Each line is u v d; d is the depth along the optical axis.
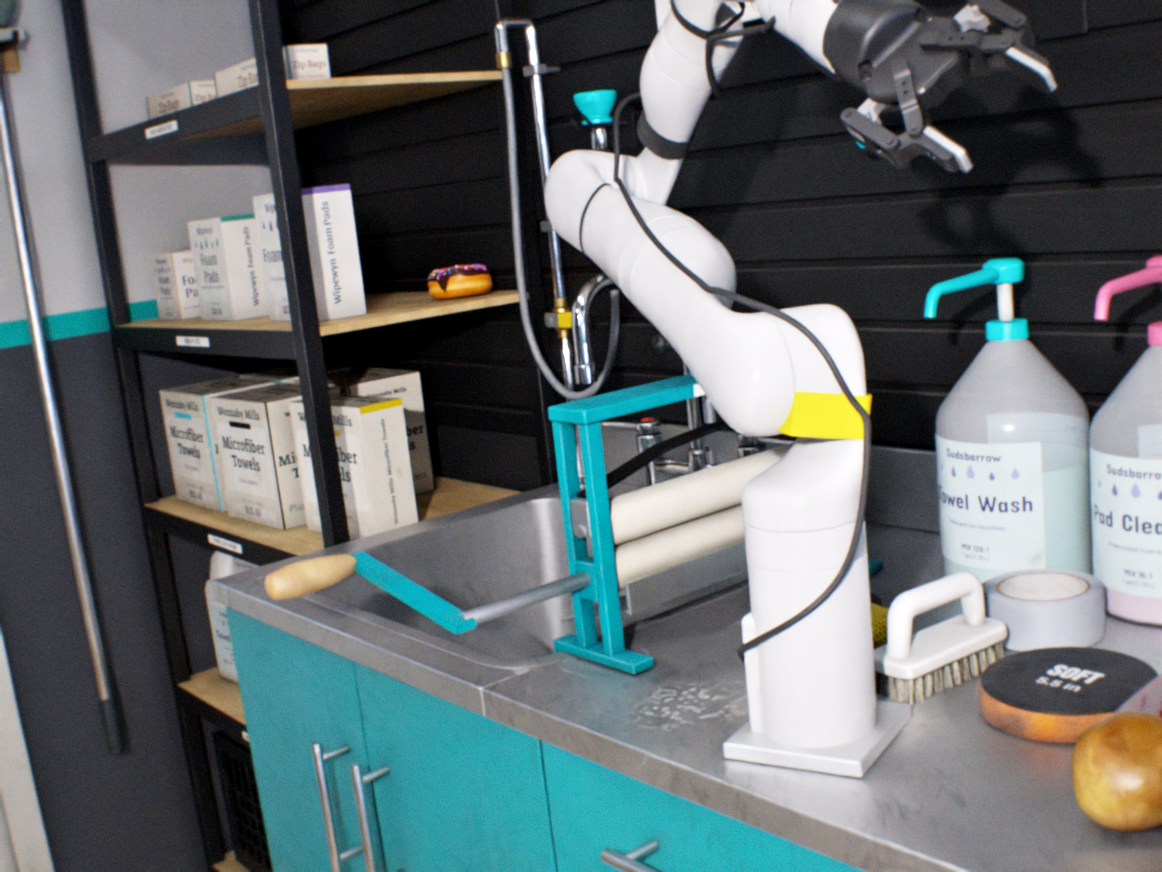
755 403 0.931
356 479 1.958
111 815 2.474
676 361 1.879
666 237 1.109
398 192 2.385
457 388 2.333
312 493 2.061
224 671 2.483
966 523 1.321
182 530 2.300
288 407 2.105
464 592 1.887
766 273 1.712
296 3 2.513
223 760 2.511
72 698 2.413
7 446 2.308
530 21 1.902
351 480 1.969
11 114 2.270
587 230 1.230
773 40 1.623
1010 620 1.165
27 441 2.331
